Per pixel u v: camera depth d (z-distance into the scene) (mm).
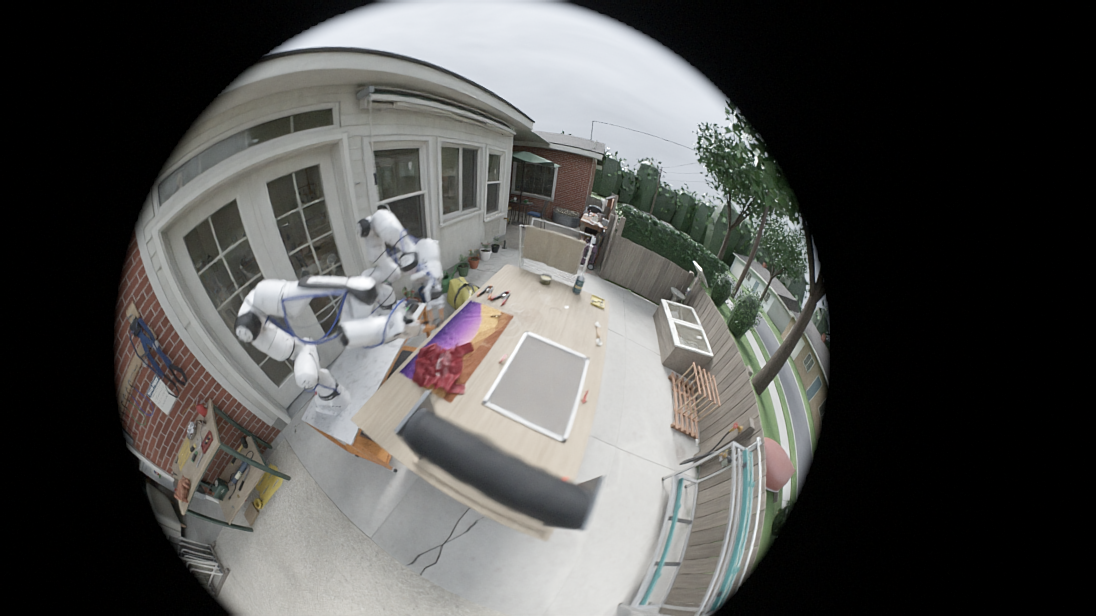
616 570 731
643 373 2000
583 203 5424
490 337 1117
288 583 469
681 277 2427
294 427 1497
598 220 3762
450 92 1081
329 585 621
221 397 812
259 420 1193
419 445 443
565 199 5664
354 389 1031
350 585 679
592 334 1157
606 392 1854
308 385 662
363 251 1678
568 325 1202
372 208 1520
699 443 1279
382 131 1098
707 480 884
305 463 1295
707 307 1794
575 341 1114
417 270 834
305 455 1343
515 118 1995
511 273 1598
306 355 692
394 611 593
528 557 952
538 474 395
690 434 1372
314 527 945
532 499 356
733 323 2596
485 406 855
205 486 484
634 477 1257
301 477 1203
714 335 1554
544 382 934
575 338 1130
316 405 935
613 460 1394
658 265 2620
